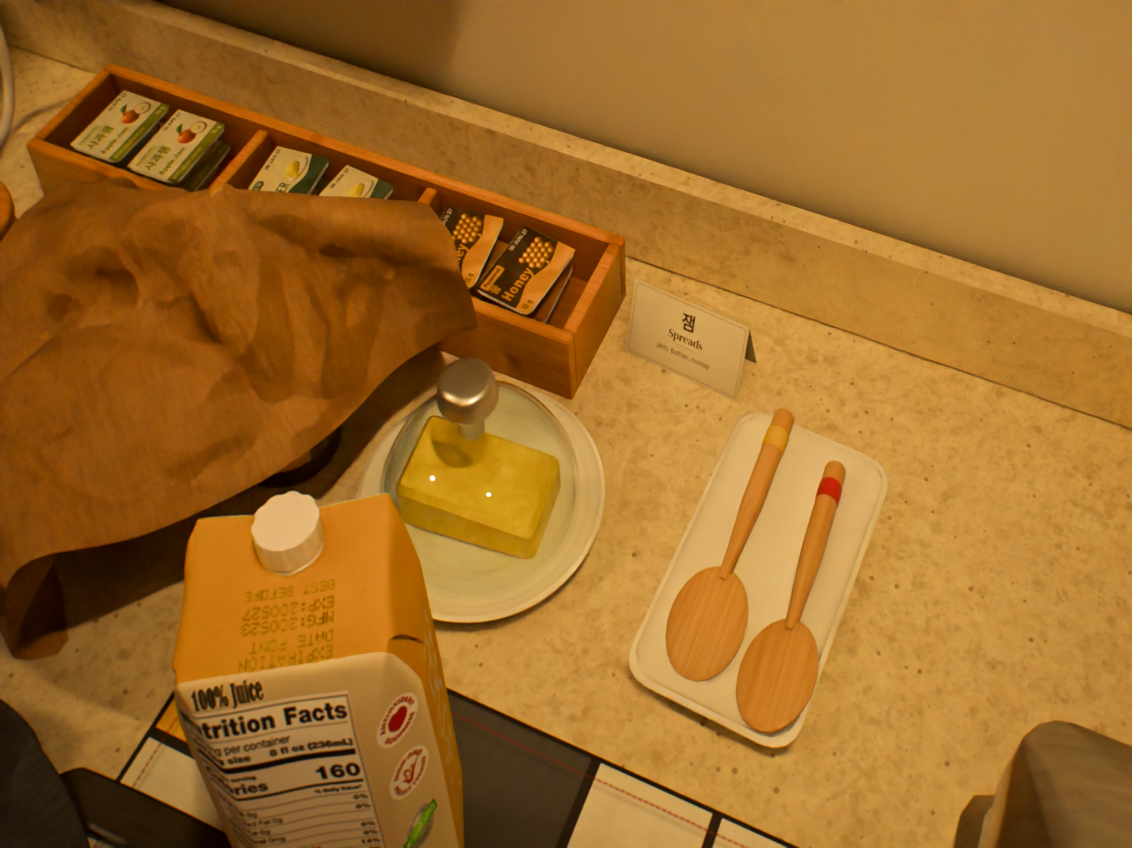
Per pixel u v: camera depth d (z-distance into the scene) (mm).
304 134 779
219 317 585
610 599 628
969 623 623
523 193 778
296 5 785
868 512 650
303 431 595
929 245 702
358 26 775
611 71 718
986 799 471
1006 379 713
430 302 641
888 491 671
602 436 690
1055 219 660
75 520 547
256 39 804
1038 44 608
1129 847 364
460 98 776
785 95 682
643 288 712
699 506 646
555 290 727
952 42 625
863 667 608
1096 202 645
